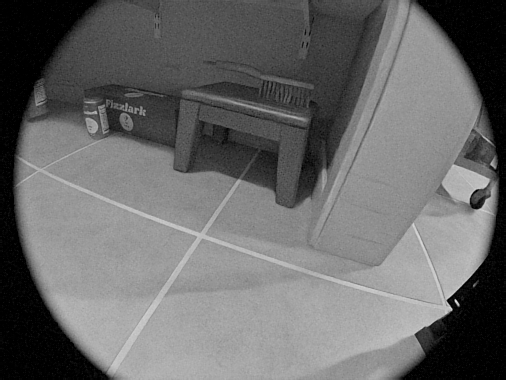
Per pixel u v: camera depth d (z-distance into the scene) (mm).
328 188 356
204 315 273
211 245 372
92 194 427
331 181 348
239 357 237
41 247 297
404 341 269
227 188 521
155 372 206
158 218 406
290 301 309
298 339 264
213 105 444
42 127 646
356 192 319
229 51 617
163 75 712
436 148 254
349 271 369
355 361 245
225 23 578
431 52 204
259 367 230
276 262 366
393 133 262
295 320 285
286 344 257
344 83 578
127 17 632
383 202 315
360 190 316
